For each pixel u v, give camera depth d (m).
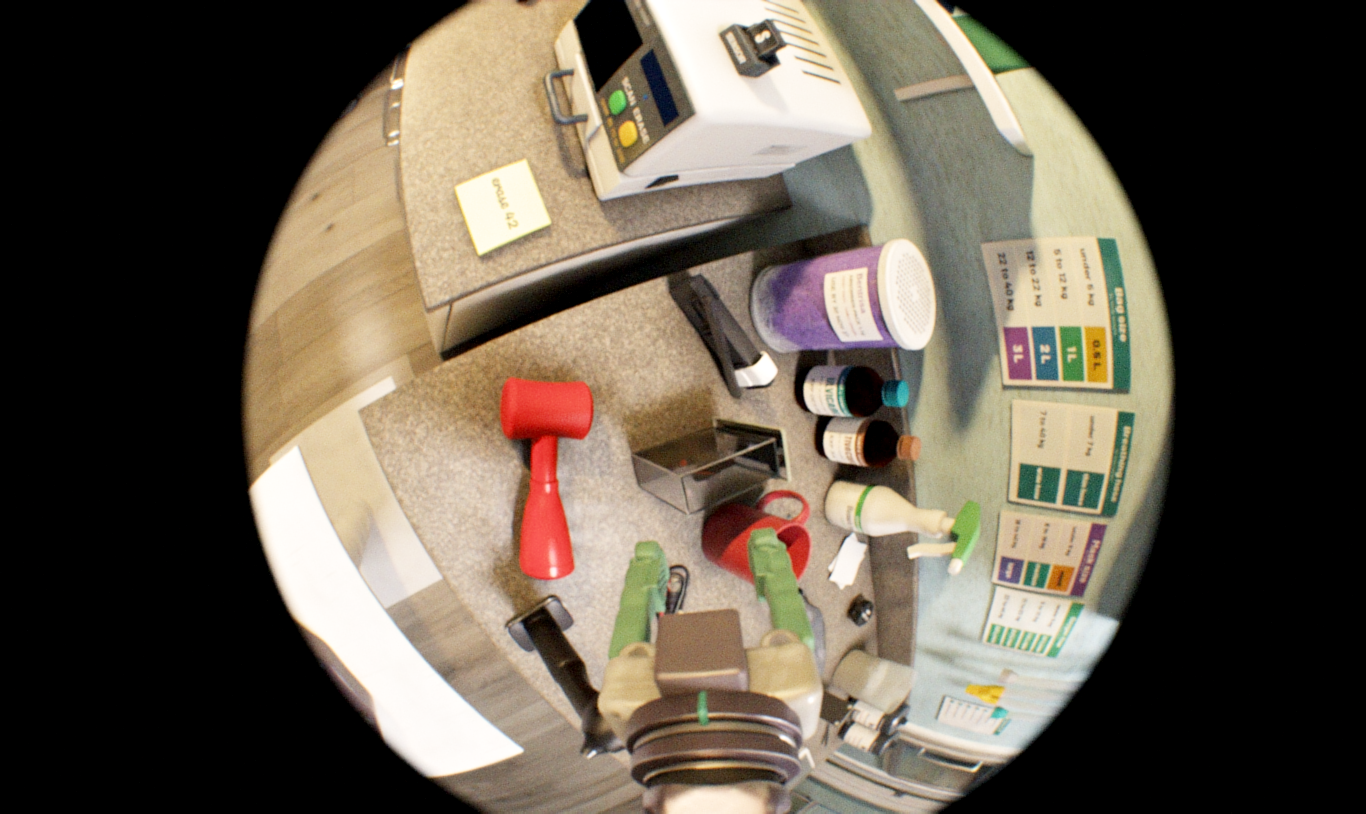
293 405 0.703
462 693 1.016
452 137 0.281
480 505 0.328
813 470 0.586
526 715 1.163
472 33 0.245
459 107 0.276
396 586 0.916
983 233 0.367
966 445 0.498
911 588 0.650
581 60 0.291
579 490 0.386
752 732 0.107
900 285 0.360
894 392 0.446
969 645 0.593
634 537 0.424
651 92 0.251
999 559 0.494
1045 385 0.368
